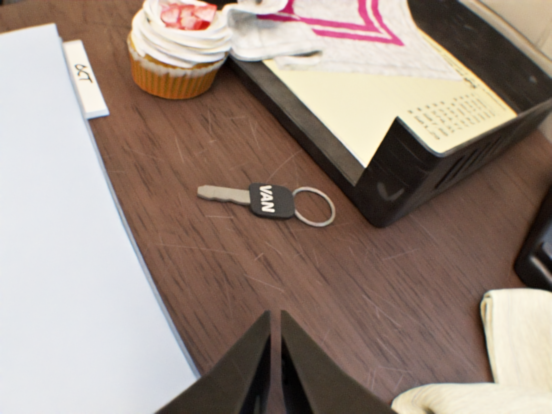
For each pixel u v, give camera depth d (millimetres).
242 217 216
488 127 369
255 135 259
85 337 141
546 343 199
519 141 393
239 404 74
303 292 200
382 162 216
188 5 243
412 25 457
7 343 127
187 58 230
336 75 327
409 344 199
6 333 129
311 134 270
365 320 200
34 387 122
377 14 436
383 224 236
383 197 224
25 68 217
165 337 152
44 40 238
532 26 411
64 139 193
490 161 339
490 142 259
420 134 312
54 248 158
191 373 146
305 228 225
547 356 193
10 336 129
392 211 226
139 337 148
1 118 188
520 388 170
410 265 232
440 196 281
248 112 271
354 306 204
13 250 150
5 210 159
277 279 200
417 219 258
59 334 138
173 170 221
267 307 189
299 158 258
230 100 273
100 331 144
